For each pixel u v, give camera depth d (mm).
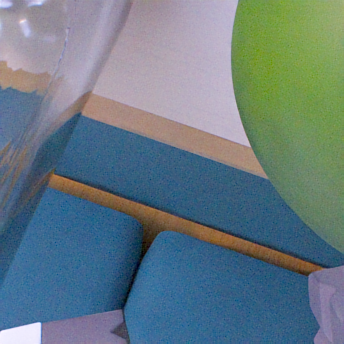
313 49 116
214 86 210
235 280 788
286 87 122
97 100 226
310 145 124
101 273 769
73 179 795
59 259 766
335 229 137
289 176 135
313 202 134
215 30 195
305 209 140
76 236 777
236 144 226
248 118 137
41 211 781
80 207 793
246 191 734
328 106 117
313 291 108
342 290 102
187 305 770
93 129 718
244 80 133
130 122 230
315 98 119
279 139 130
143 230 817
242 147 227
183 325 762
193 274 783
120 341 98
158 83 214
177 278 778
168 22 196
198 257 792
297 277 805
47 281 756
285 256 915
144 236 893
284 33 120
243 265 799
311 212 138
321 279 105
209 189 745
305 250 782
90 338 99
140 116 227
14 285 749
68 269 763
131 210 904
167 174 743
